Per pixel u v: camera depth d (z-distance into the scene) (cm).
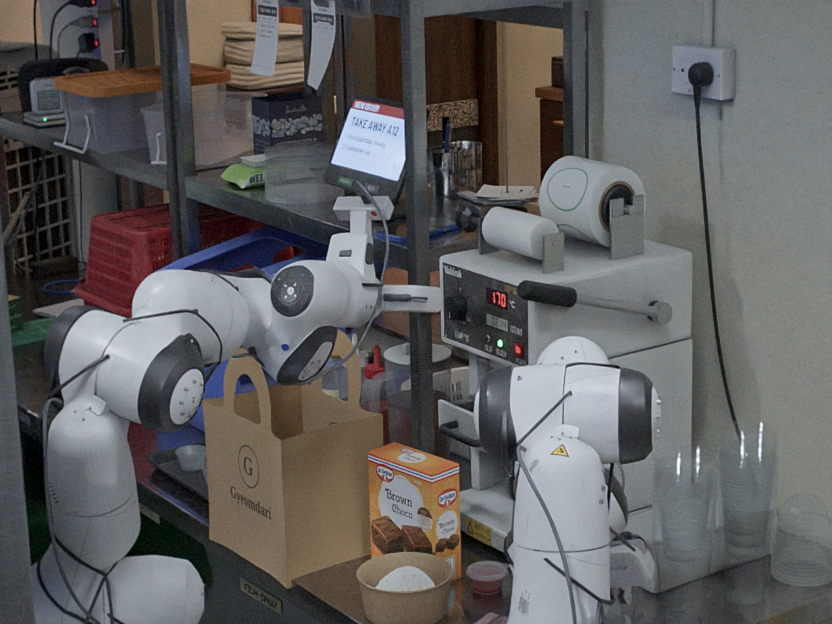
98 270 399.1
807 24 278.5
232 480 297.9
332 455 287.0
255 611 311.6
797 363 292.3
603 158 324.6
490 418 205.6
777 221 290.8
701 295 308.8
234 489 297.8
